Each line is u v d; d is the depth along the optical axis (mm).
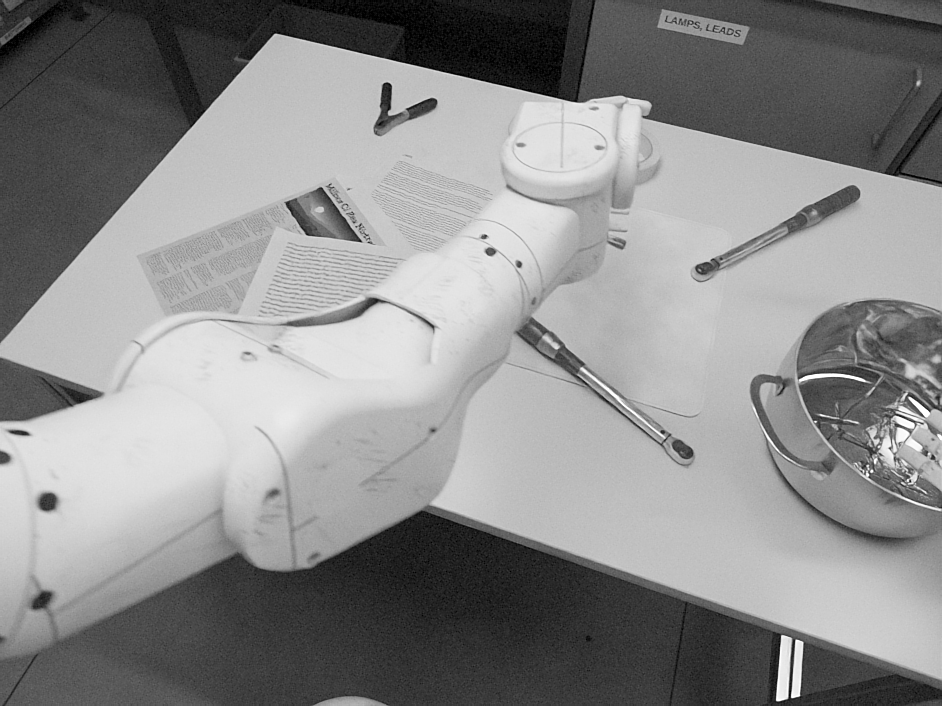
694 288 881
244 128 1040
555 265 445
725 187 990
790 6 1145
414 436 329
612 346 828
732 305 871
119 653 1322
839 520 691
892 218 963
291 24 1993
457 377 372
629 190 515
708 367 814
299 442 266
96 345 817
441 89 1103
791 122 1313
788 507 722
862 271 907
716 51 1249
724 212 962
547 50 2087
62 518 225
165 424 269
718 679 1319
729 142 1046
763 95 1288
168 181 973
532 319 813
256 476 260
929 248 932
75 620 236
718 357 826
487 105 1083
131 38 2438
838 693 918
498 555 1443
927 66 1151
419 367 342
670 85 1334
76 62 2354
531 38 2072
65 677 1297
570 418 776
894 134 1265
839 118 1275
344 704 949
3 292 1799
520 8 2007
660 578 679
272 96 1084
